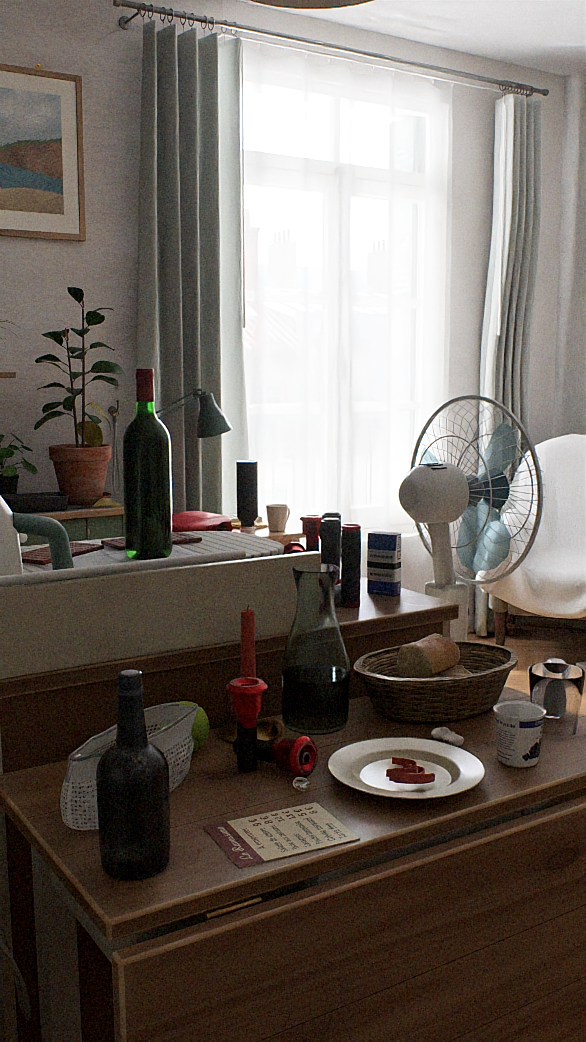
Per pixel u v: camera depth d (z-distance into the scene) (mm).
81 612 1283
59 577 1262
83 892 937
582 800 1195
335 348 4016
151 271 3450
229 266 3649
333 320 3999
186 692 1390
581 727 1370
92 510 3161
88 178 3458
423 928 1062
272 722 1318
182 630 1366
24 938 1305
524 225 4376
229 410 3746
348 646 1534
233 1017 940
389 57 3909
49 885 1190
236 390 3706
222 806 1124
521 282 4420
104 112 3458
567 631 4261
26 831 1083
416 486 1849
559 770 1222
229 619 1404
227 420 3534
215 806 1124
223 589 1392
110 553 1616
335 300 4099
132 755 950
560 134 4636
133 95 3506
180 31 3568
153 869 961
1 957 1291
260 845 1026
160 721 1210
